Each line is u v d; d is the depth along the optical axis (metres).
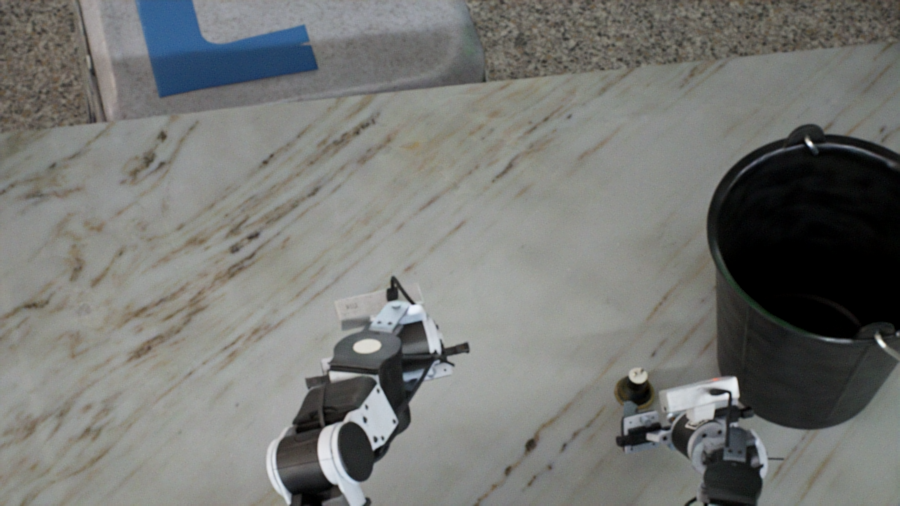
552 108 2.970
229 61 3.227
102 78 3.227
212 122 2.927
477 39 3.308
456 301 2.771
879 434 2.681
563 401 2.689
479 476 2.619
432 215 2.851
